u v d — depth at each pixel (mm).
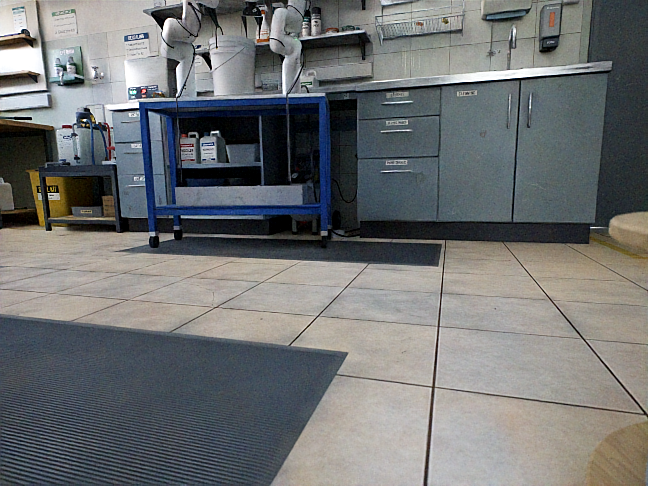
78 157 3100
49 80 3549
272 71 3007
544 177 2087
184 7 1957
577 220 2073
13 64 3713
